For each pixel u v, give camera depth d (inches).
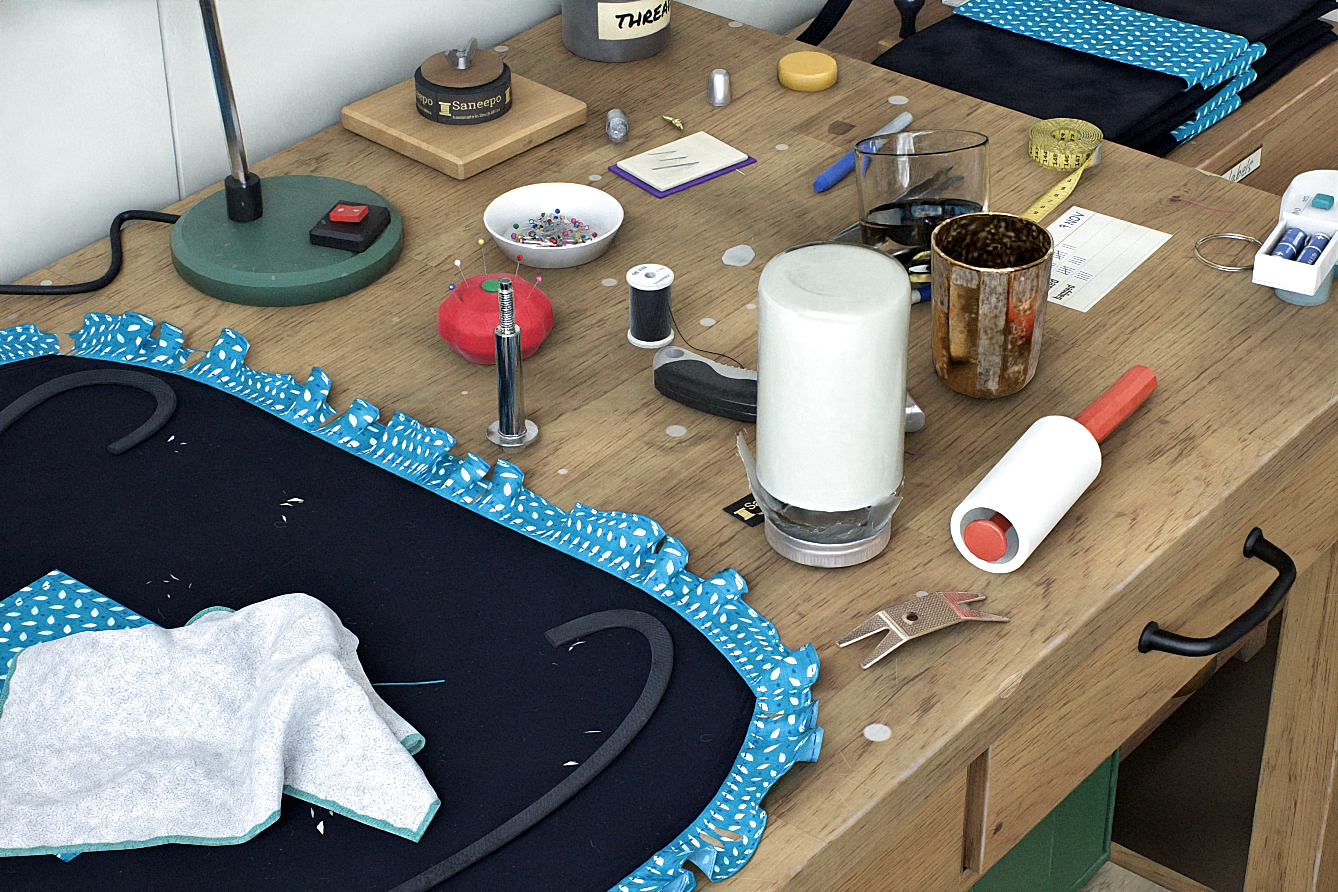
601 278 72.19
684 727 56.33
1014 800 62.65
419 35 82.87
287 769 54.86
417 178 77.06
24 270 73.56
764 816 53.86
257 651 57.28
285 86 79.05
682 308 70.84
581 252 72.17
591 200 74.57
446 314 68.21
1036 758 62.82
